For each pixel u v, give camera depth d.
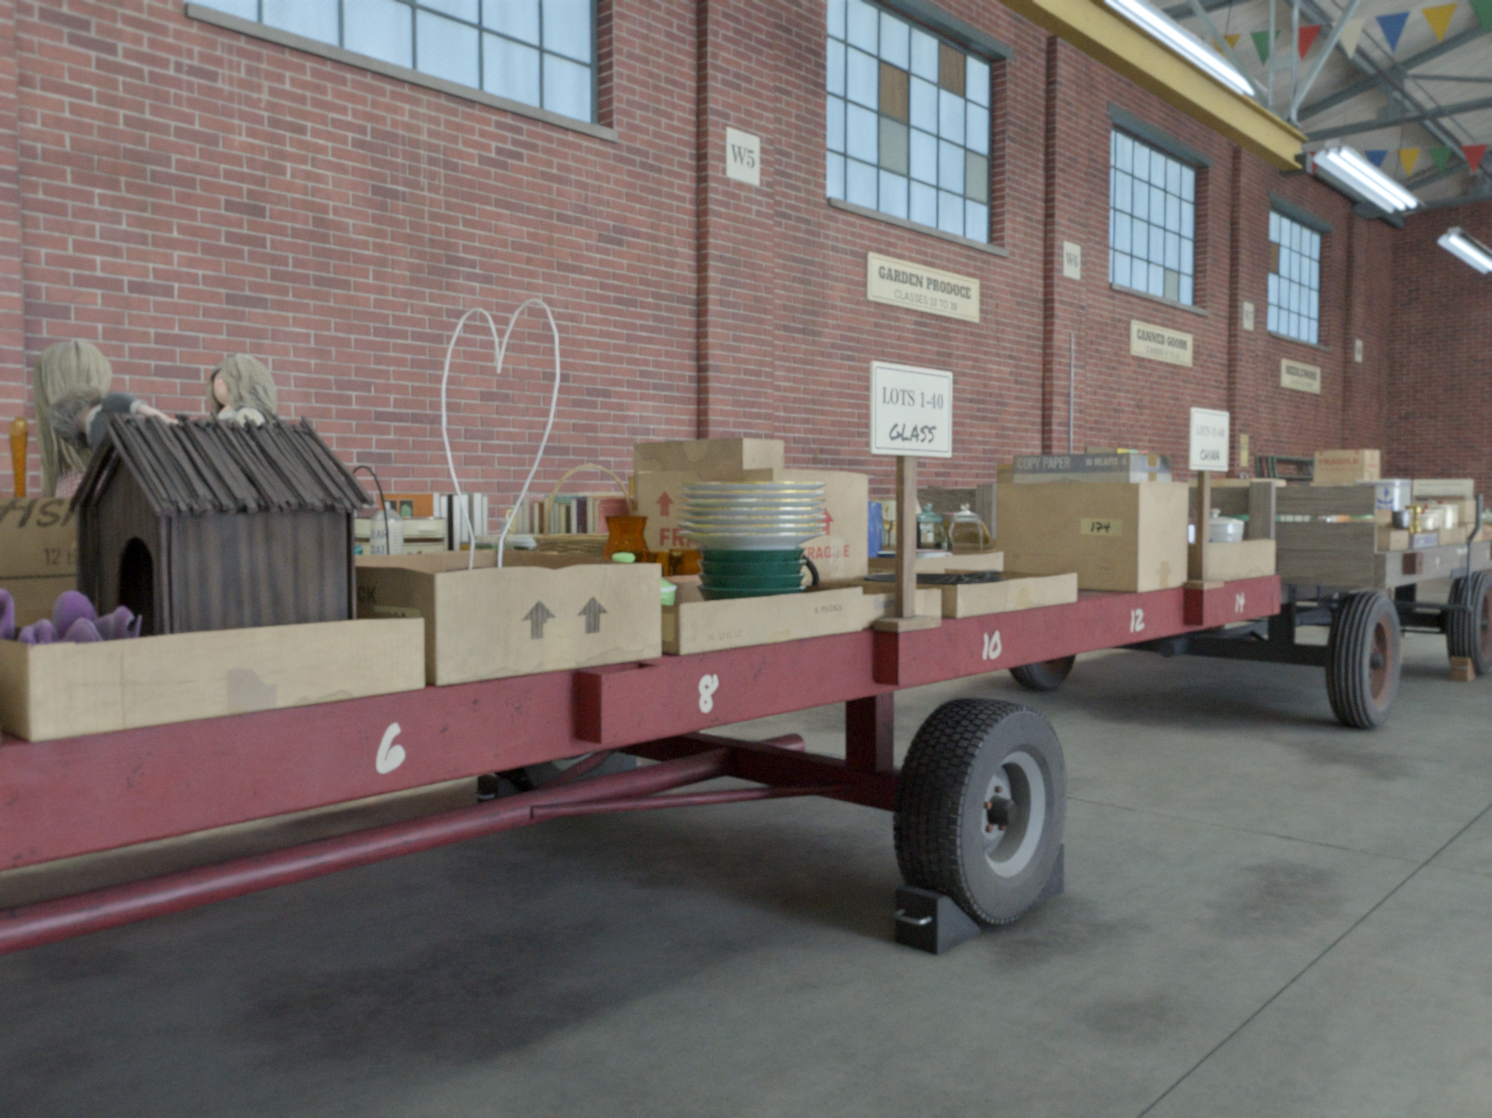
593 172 6.709
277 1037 2.197
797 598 1.731
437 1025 2.248
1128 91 11.644
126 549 1.353
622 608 1.486
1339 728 5.183
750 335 7.578
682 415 7.286
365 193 5.681
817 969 2.517
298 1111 1.931
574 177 6.616
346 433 5.648
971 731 2.684
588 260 6.705
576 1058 2.115
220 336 5.200
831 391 8.357
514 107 6.261
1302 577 4.578
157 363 5.009
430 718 1.299
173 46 5.011
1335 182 15.930
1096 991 2.405
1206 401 13.317
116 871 3.178
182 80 5.042
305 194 5.460
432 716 1.300
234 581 1.187
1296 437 15.573
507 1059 2.111
